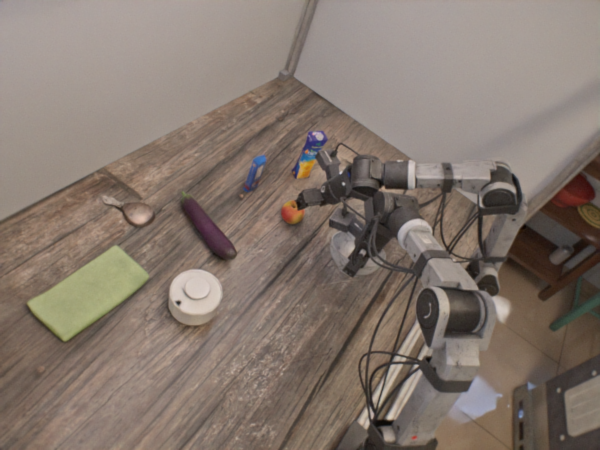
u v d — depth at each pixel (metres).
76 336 0.854
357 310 1.083
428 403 0.638
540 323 2.463
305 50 1.554
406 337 1.070
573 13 1.084
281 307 1.026
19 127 0.847
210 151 1.271
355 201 1.322
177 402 0.834
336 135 1.495
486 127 1.342
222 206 1.159
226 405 0.857
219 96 1.365
